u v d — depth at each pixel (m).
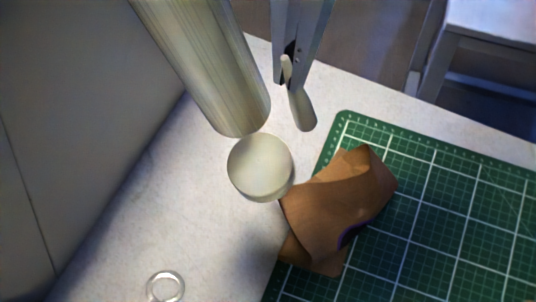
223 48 0.451
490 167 0.833
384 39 1.960
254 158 0.541
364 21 1.991
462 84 1.631
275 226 0.777
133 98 0.731
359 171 0.799
